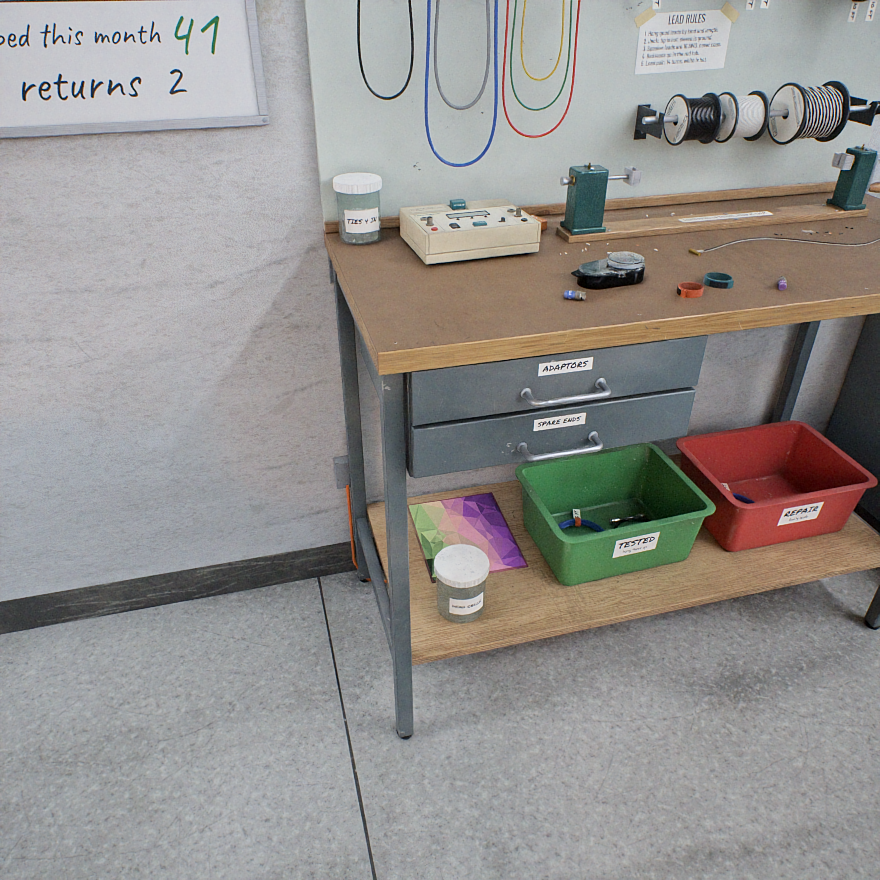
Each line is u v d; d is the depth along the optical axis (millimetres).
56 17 1146
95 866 1312
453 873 1302
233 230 1396
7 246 1311
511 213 1324
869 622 1765
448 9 1267
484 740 1521
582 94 1403
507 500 1805
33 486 1574
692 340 1126
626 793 1426
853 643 1733
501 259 1294
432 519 1740
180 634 1756
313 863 1316
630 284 1193
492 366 1058
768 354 1907
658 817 1386
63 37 1162
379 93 1311
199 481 1673
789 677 1653
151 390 1526
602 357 1099
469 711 1579
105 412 1526
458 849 1337
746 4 1347
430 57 1301
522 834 1360
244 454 1666
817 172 1627
